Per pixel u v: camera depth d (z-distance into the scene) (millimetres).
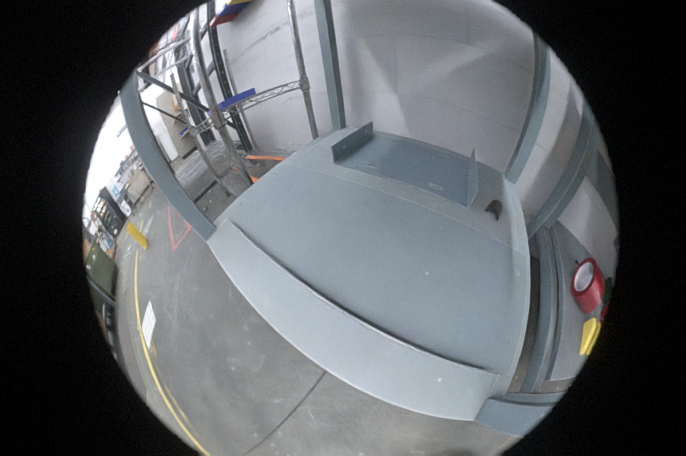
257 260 224
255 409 224
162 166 127
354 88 429
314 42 313
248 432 149
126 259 621
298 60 323
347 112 520
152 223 887
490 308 145
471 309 151
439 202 262
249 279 205
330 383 303
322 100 521
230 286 485
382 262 205
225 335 373
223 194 855
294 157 405
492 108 246
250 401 240
